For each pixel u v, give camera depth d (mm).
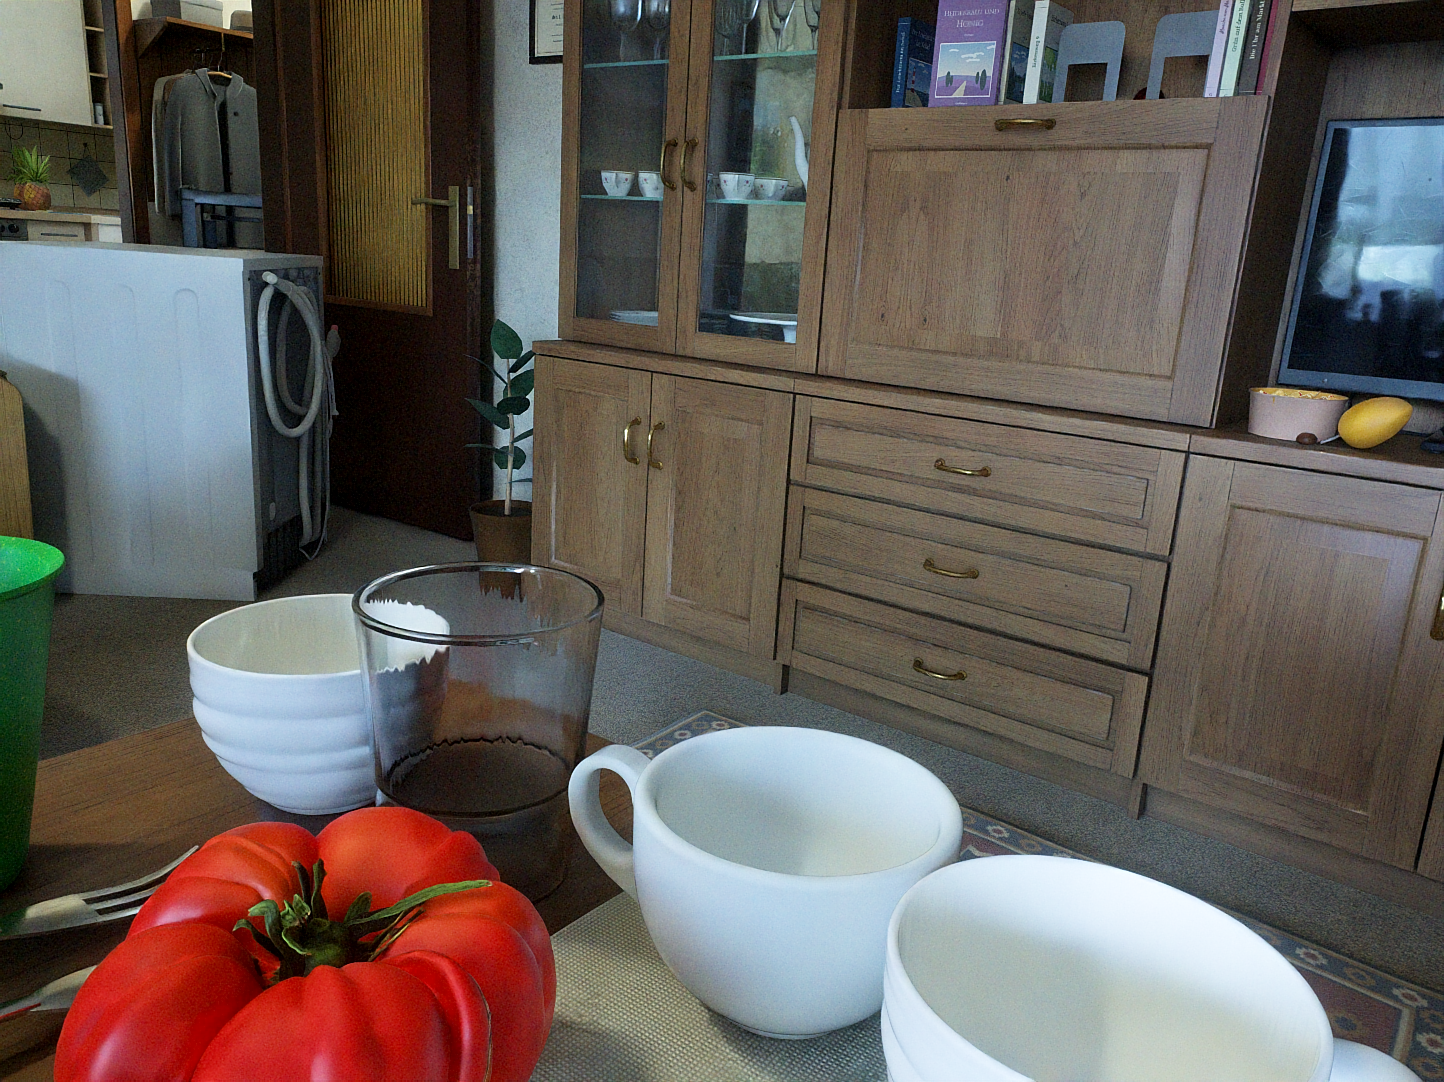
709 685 2563
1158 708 1983
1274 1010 258
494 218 3492
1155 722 1990
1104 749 2057
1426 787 1750
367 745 399
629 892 349
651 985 333
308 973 252
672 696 2489
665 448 2595
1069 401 2073
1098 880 291
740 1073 301
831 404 2297
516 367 3198
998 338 2139
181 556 2906
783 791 362
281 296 3000
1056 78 2200
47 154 6937
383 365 3690
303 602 462
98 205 7212
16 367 2777
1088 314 2027
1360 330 1901
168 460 2843
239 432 2830
